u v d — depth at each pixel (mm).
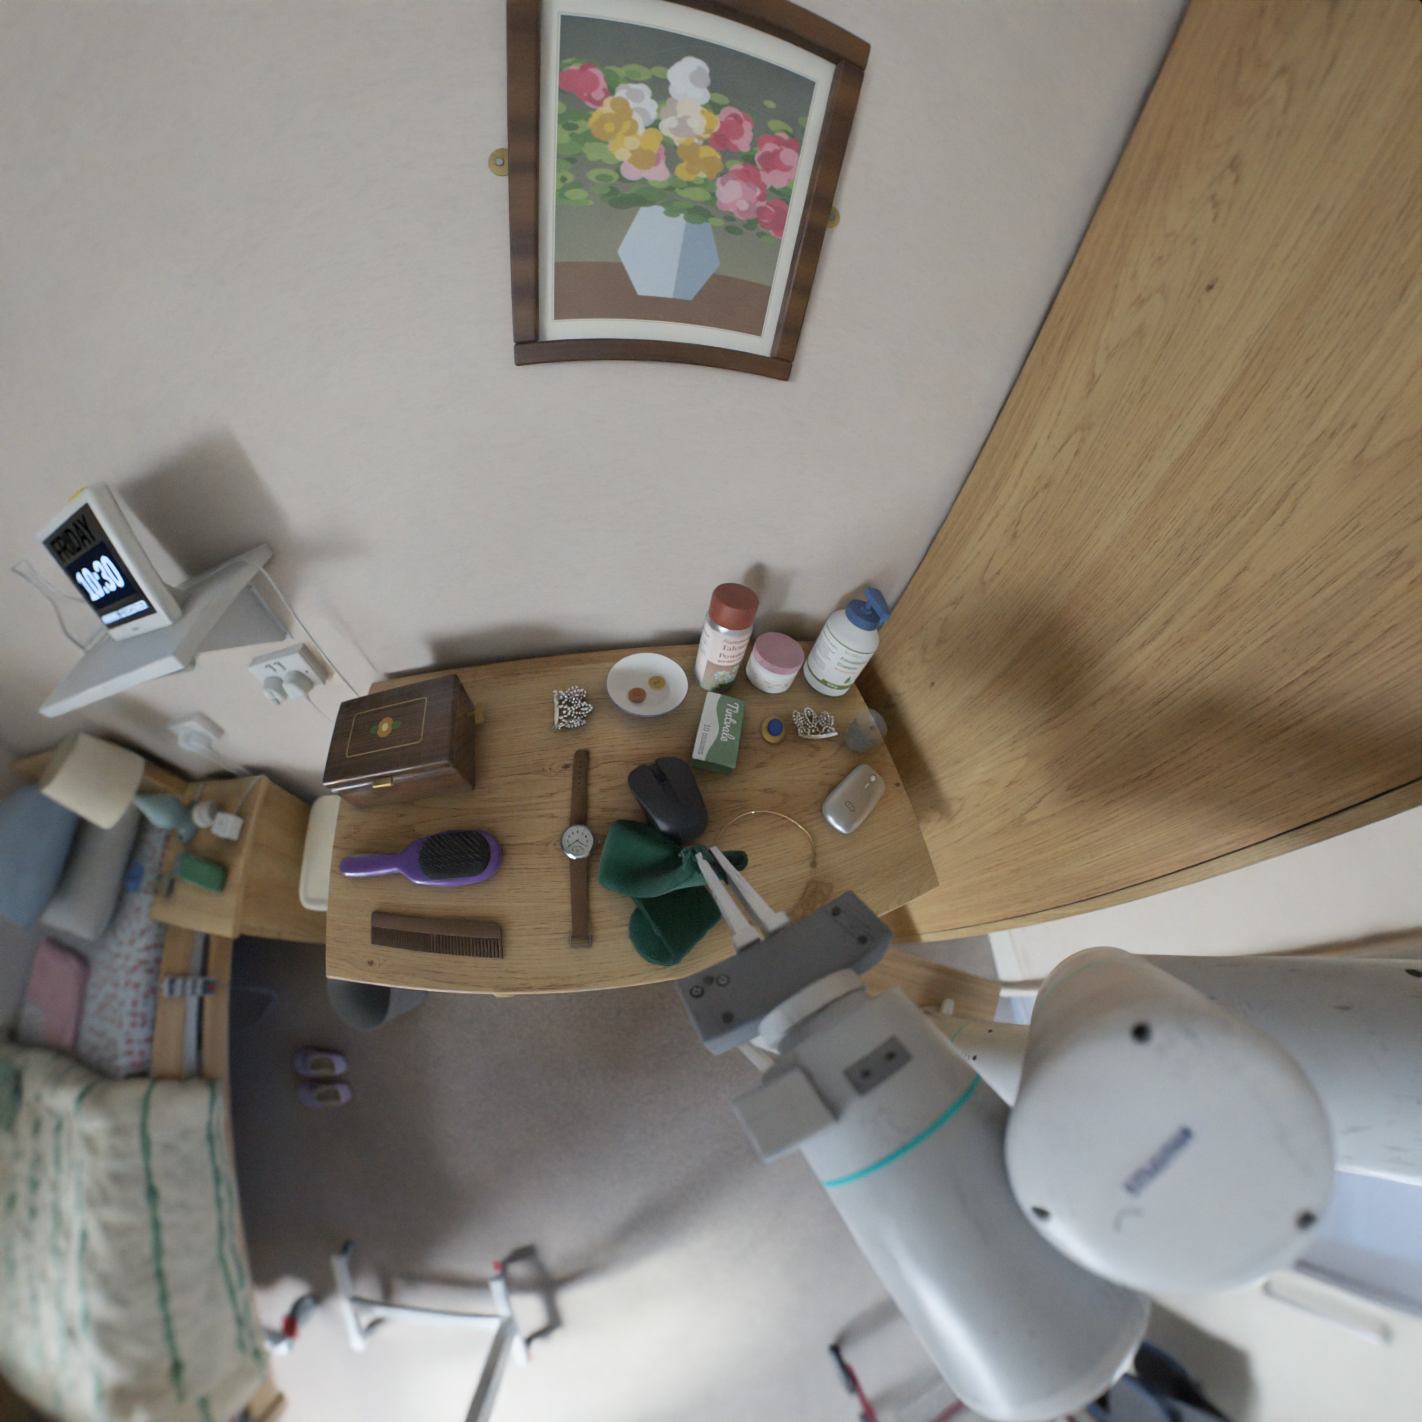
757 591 519
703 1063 819
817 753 481
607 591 469
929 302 157
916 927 535
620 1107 701
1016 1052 209
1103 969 79
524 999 867
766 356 221
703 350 212
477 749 422
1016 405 218
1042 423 200
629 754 447
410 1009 700
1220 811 99
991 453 284
